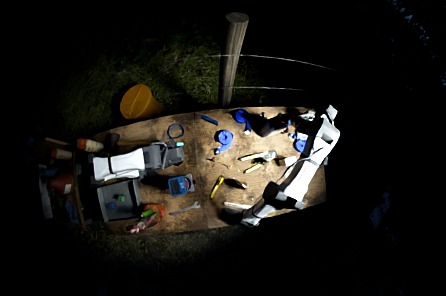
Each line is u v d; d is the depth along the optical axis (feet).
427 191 5.347
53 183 0.743
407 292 5.118
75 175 1.437
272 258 5.677
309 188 3.087
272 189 1.554
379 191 4.288
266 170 2.814
